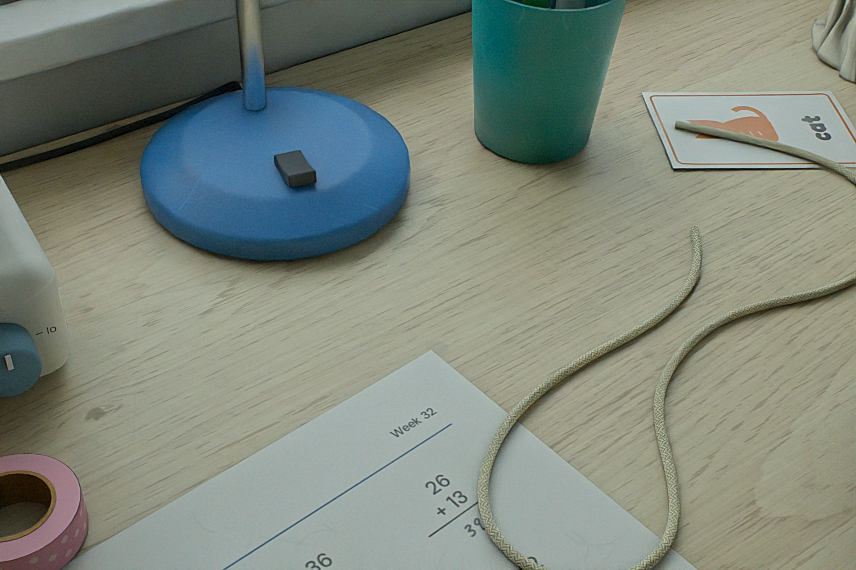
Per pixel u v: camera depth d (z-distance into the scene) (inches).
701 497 17.83
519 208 23.11
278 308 20.59
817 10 30.06
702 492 17.90
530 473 17.97
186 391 18.99
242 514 17.12
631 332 20.30
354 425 18.54
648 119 25.78
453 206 23.06
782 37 28.89
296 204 21.45
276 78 26.35
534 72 22.57
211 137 22.80
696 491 17.91
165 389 19.00
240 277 21.17
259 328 20.18
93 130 24.47
